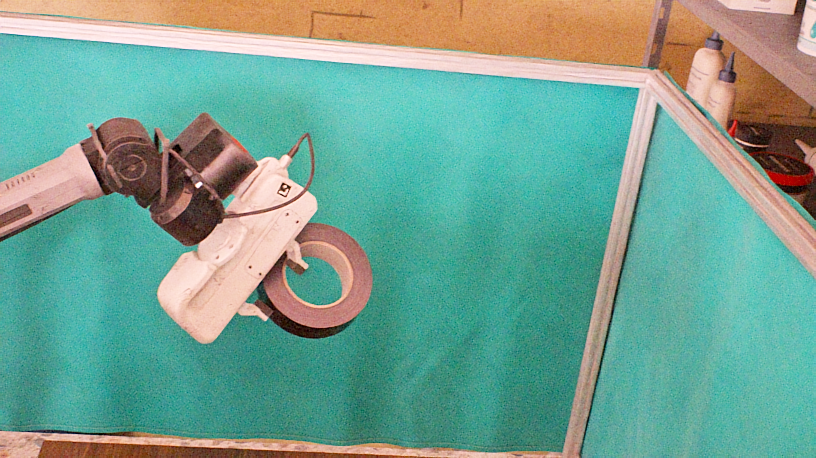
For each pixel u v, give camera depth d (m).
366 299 1.228
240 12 2.169
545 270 1.458
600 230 1.443
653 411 1.298
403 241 1.428
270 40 1.267
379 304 1.464
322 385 1.514
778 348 0.988
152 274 1.423
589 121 1.368
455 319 1.483
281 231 1.164
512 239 1.435
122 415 1.517
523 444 1.589
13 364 1.457
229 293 1.150
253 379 1.503
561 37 2.243
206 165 1.067
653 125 1.367
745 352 1.056
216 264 1.126
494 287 1.467
